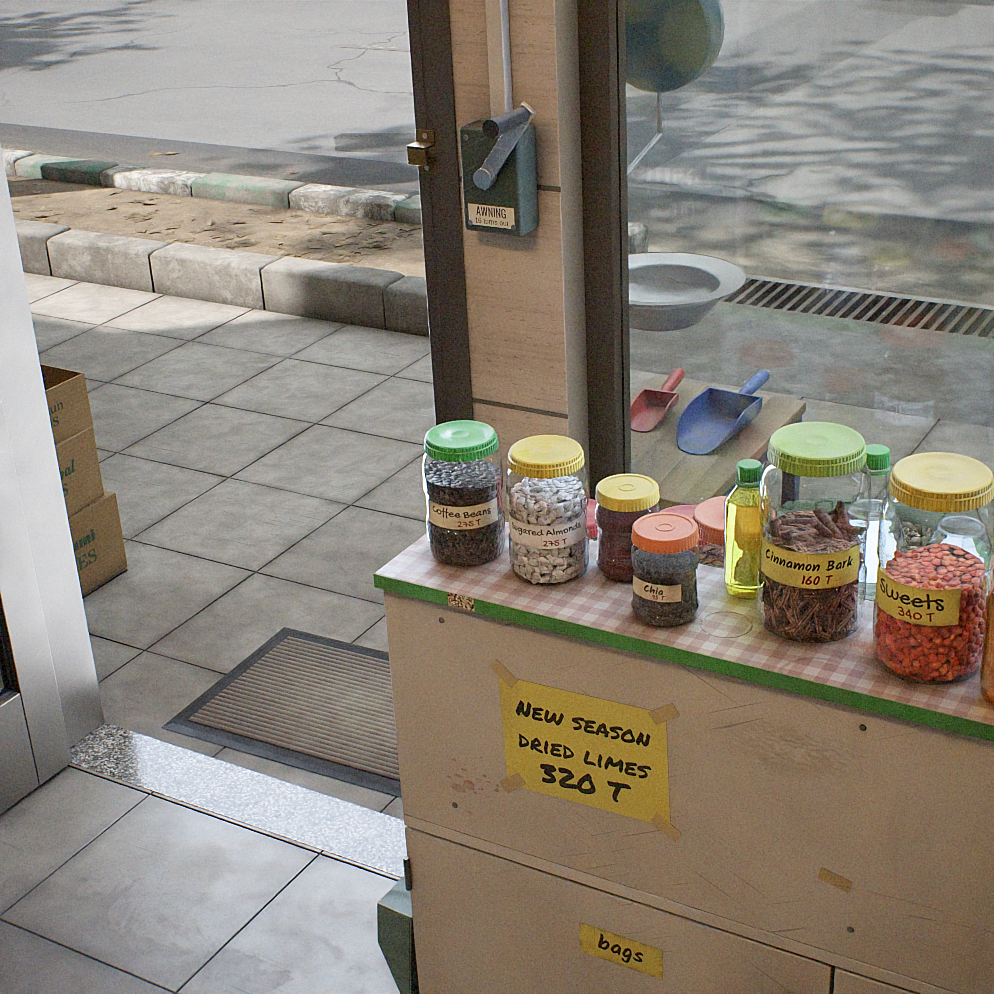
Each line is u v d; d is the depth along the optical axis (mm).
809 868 1758
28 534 3079
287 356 5241
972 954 1695
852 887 1739
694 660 1704
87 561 3844
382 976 2654
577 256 2234
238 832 3016
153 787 3155
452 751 1963
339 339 5358
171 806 3098
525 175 2135
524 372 2305
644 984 1958
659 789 1820
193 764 3219
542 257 2212
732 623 1749
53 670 3137
